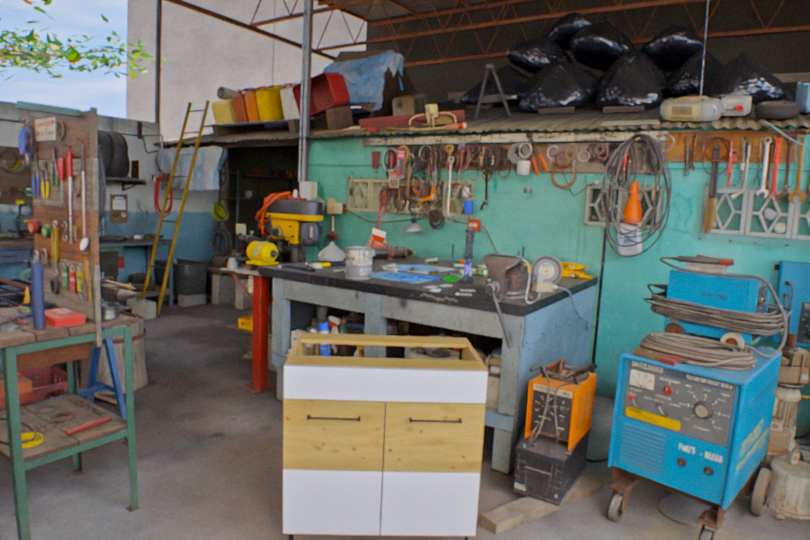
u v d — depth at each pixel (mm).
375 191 5253
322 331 3595
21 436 1946
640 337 3992
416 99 5823
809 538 2340
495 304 2745
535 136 4221
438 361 2219
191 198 7508
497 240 4556
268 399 3832
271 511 2450
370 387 2100
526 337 2816
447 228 4805
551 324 3178
